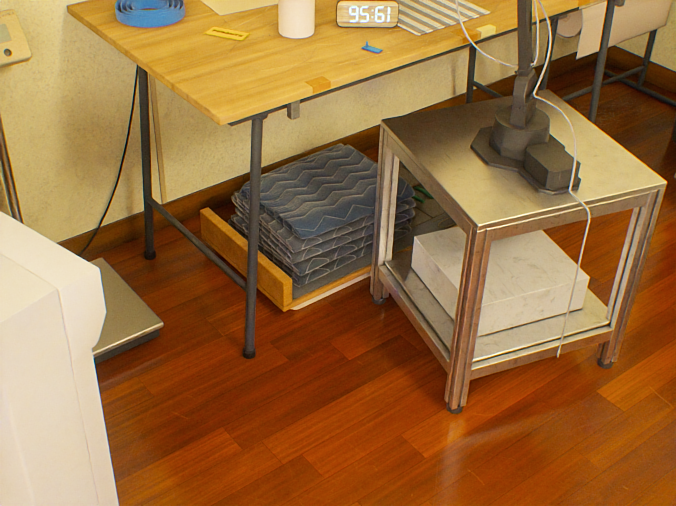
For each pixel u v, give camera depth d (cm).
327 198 259.3
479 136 219.8
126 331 238.3
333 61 206.6
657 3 331.3
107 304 246.6
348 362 240.0
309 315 254.5
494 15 229.4
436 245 239.0
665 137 337.9
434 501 205.3
